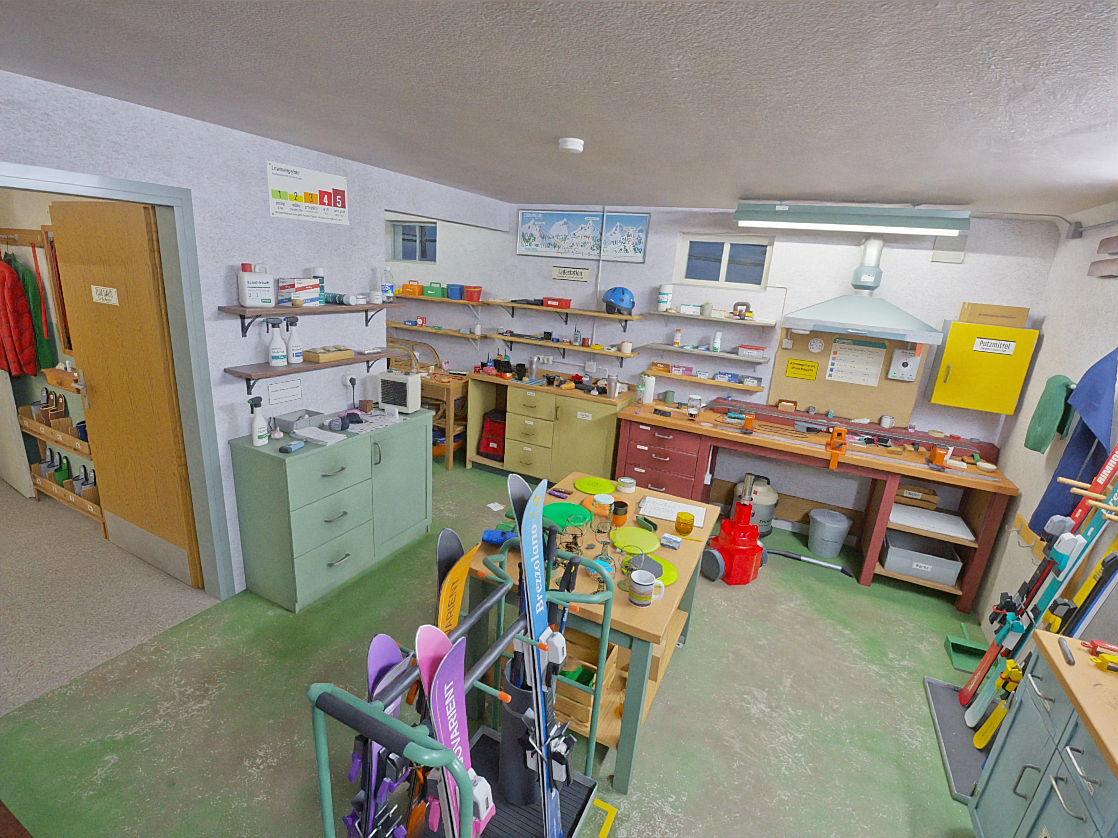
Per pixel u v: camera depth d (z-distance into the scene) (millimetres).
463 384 4666
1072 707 1374
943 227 2752
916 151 1853
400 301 5265
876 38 1056
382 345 3466
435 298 4786
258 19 1190
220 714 2076
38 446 3656
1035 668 1610
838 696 2426
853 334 3236
